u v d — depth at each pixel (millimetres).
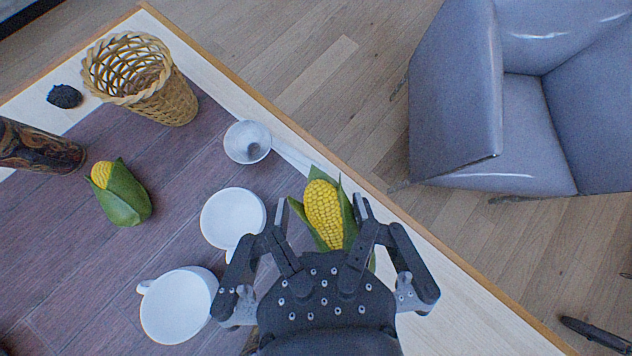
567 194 799
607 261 1170
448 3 714
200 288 344
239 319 113
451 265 386
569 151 761
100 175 329
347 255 136
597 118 673
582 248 1178
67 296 336
